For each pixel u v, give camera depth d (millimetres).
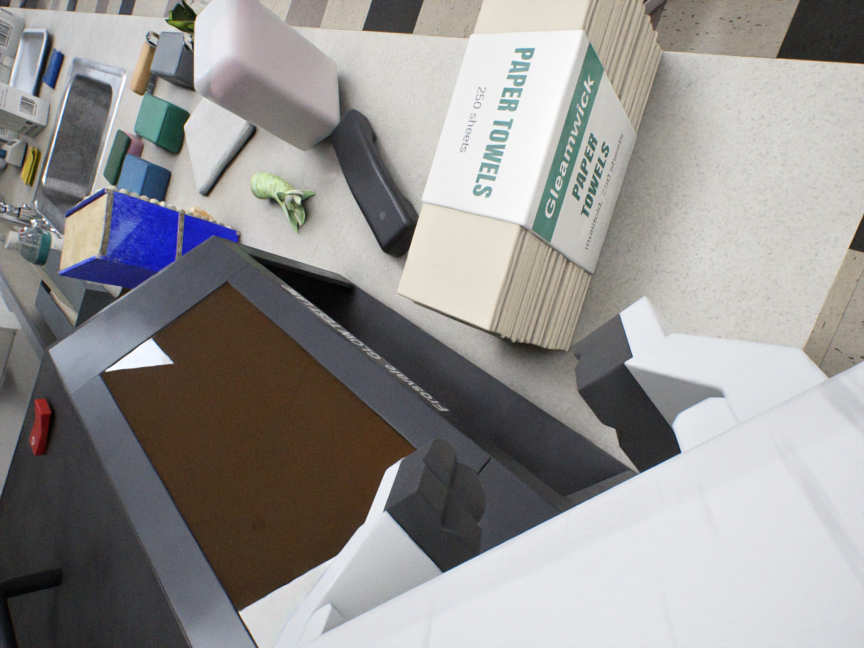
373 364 302
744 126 345
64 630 290
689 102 369
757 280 329
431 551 92
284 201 614
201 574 235
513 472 240
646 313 75
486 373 429
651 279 369
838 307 997
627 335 74
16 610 339
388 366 308
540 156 285
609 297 385
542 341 361
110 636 257
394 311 503
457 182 318
